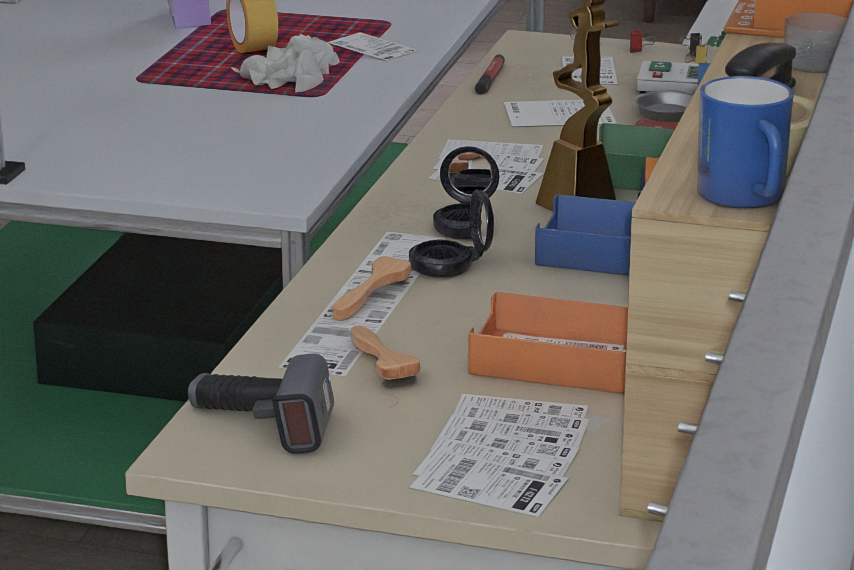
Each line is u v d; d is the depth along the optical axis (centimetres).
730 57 218.9
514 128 289.3
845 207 117.7
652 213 179.7
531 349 216.1
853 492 158.2
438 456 202.6
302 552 201.9
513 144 283.2
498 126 290.0
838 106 133.5
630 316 184.2
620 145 277.5
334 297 237.4
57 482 306.5
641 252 181.5
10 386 335.2
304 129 304.7
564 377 216.3
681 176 187.2
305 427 202.4
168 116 310.1
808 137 128.3
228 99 317.1
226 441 206.0
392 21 354.1
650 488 190.5
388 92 319.9
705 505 87.2
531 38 327.4
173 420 210.1
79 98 317.7
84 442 317.8
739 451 91.5
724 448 91.8
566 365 215.6
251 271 349.4
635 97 301.2
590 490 196.9
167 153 295.7
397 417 210.6
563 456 202.7
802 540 110.3
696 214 178.9
